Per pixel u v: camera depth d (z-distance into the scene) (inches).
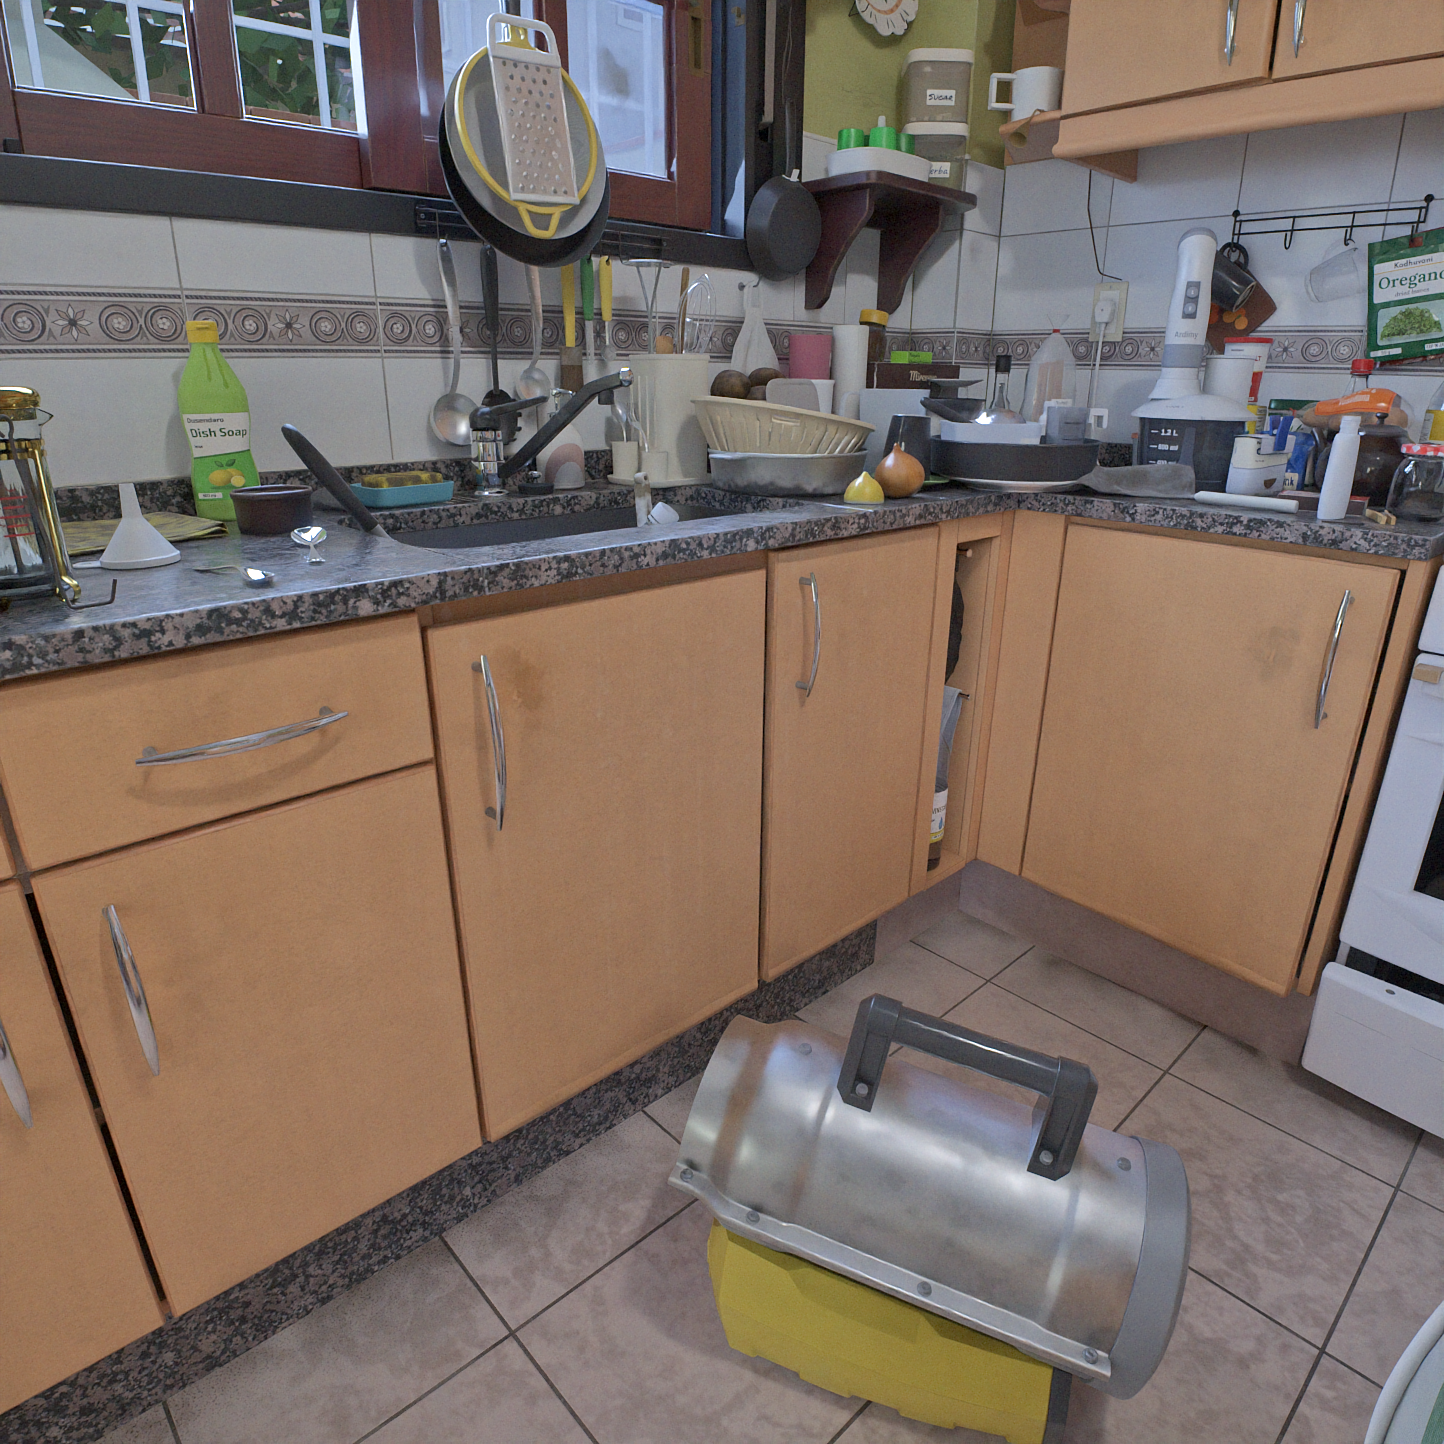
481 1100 42.04
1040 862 64.62
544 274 56.07
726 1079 36.86
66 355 40.96
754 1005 58.79
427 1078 39.35
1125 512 53.71
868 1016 34.96
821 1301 36.18
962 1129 34.92
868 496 50.72
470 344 54.06
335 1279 41.82
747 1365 39.47
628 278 60.15
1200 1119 52.96
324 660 31.66
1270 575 48.70
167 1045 31.26
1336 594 46.38
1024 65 72.61
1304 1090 55.02
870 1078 35.74
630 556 38.55
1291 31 50.49
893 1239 33.55
